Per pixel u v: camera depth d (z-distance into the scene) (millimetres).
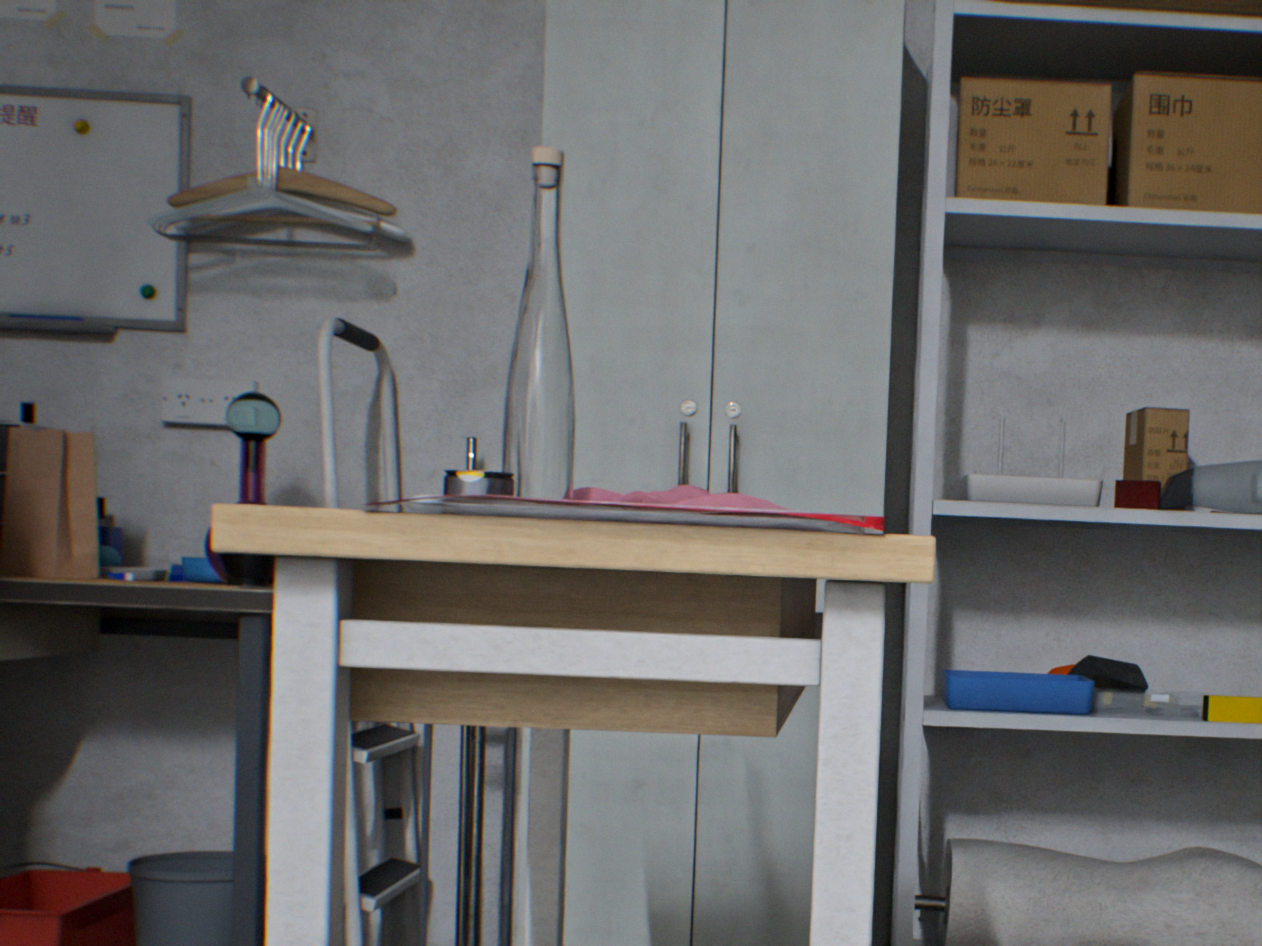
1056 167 3265
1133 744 3734
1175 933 3394
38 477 3165
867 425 3226
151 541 3621
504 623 1289
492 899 3690
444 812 3676
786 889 3263
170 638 3633
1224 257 3652
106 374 3600
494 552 1185
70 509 3184
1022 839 3733
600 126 3177
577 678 1293
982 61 3561
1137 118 3258
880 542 1196
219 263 3598
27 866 3643
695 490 1934
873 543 1196
